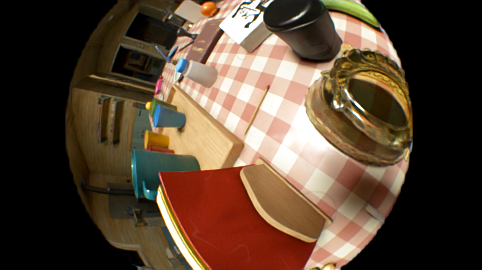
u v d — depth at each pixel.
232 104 0.299
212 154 0.313
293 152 0.197
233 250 0.071
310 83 0.190
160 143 0.481
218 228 0.087
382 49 0.088
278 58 0.234
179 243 0.078
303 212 0.132
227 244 0.075
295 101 0.205
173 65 0.684
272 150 0.221
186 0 0.407
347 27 0.135
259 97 0.254
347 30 0.137
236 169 0.185
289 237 0.100
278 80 0.230
